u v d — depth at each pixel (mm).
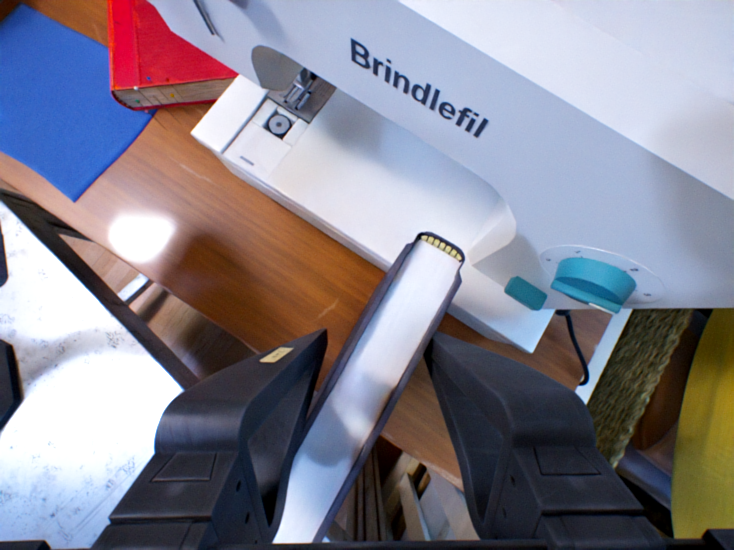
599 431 417
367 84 136
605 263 149
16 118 355
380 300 121
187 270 338
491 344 340
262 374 84
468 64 99
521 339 268
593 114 90
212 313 332
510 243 189
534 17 84
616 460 377
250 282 339
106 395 437
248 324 332
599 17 82
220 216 349
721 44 82
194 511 54
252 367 89
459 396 109
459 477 318
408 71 116
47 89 362
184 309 1044
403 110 137
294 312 336
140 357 447
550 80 90
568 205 129
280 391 86
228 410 66
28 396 432
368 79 132
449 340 115
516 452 63
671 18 83
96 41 374
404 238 277
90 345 446
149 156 356
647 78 82
